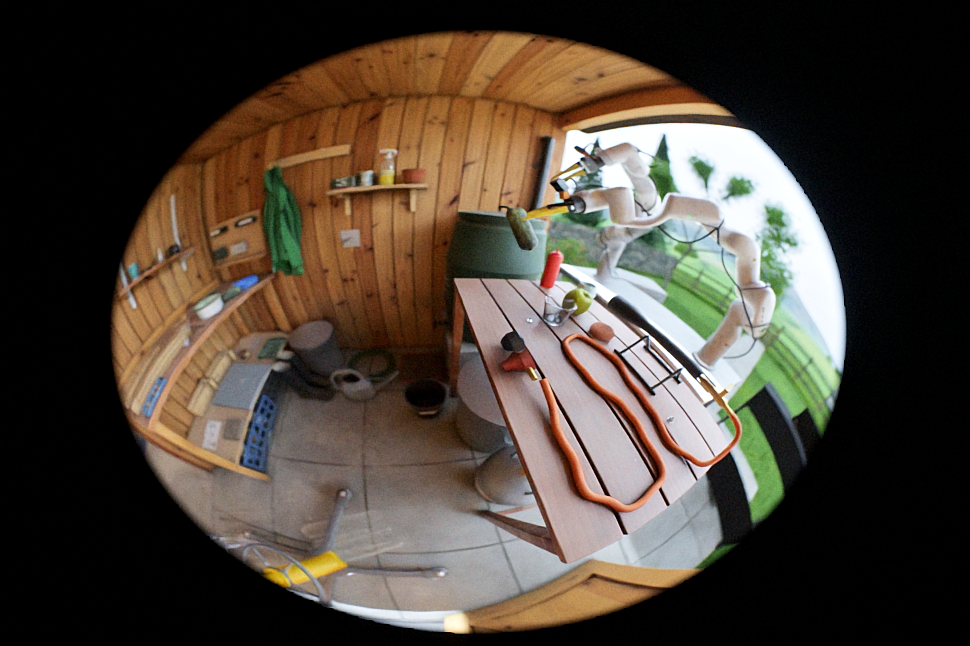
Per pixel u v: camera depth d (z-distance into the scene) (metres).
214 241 0.613
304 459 0.778
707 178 1.939
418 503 0.728
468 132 0.690
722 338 0.424
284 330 1.236
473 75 0.259
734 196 1.586
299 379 1.032
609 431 0.303
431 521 0.645
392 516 0.633
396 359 1.592
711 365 0.478
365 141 0.607
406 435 1.076
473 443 1.002
